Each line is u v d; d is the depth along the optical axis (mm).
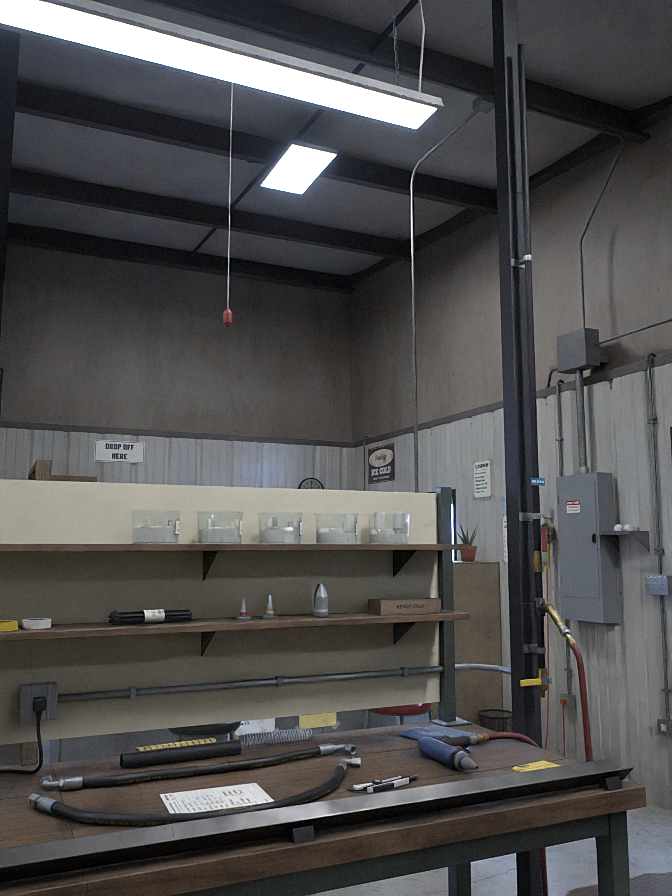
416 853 1512
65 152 5513
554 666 5115
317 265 8033
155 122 4952
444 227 6662
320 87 1998
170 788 1703
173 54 1863
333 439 8335
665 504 4320
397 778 1746
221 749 1948
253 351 8048
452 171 5652
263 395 8039
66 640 1933
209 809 1563
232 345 7960
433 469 6602
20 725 1868
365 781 1753
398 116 2133
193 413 7720
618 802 1682
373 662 2275
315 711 2183
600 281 5020
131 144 5305
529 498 2284
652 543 4401
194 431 7711
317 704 2188
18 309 7130
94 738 3614
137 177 5847
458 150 5272
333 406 8358
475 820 1530
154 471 7173
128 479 7063
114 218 6845
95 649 1959
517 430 2295
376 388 7922
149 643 2016
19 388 7062
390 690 2287
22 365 7092
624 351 4824
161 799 1629
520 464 2285
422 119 2148
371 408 8013
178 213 6435
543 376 5523
